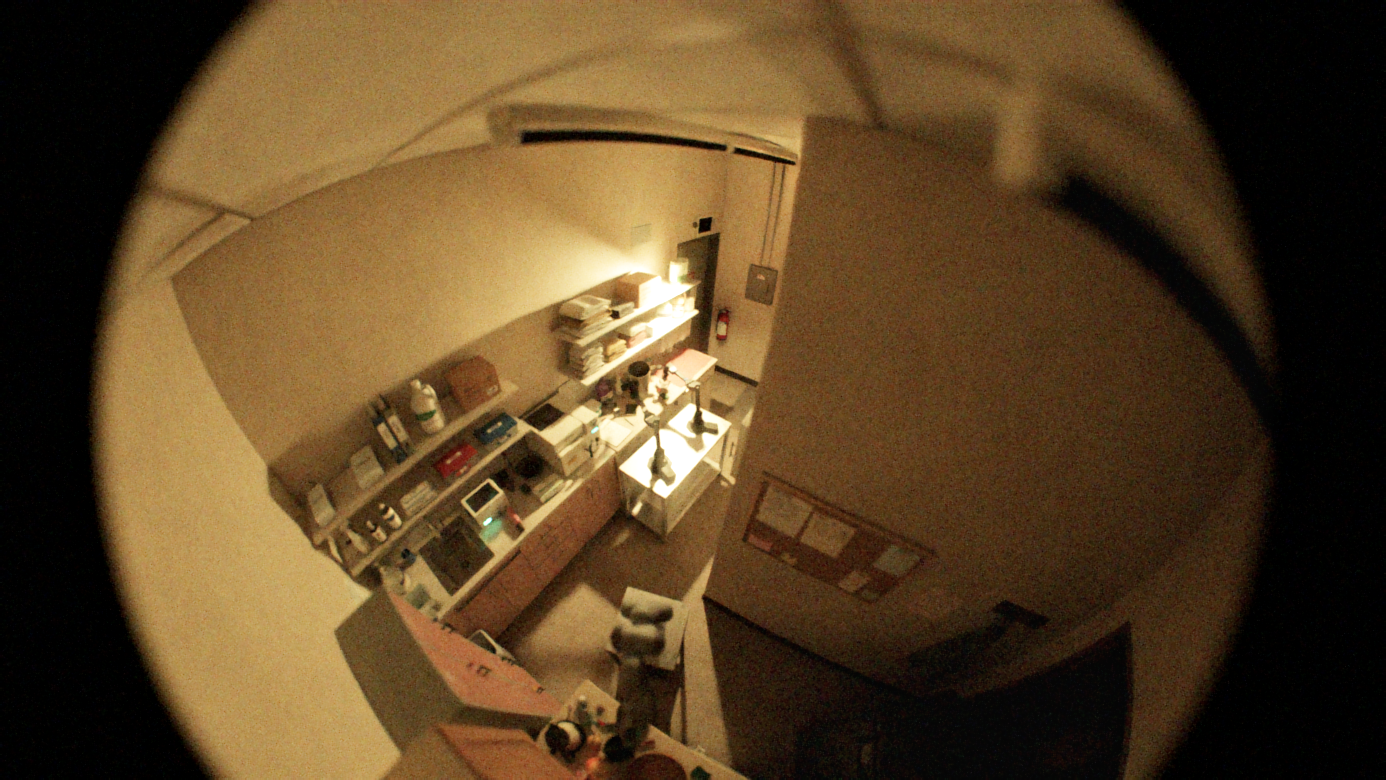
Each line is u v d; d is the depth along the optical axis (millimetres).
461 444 1843
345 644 659
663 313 3144
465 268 1603
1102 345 464
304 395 1004
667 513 2750
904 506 1127
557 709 1572
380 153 618
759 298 4112
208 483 343
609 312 2449
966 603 1155
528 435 2438
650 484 2644
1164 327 285
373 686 597
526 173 1629
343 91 147
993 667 1226
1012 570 934
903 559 1240
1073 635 766
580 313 2191
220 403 554
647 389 3123
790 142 1340
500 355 2080
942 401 862
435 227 1335
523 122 603
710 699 2034
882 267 780
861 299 862
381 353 1346
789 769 1588
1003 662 1162
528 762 635
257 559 466
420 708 606
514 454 2502
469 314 1754
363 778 258
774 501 1501
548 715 1287
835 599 1682
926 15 99
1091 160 100
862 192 700
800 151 1772
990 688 1145
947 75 181
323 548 1063
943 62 160
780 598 1992
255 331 683
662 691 2067
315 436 1105
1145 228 83
